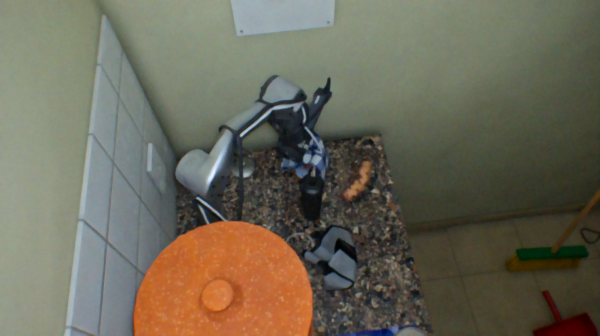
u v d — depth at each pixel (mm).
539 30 1086
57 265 585
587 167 1819
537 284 2046
